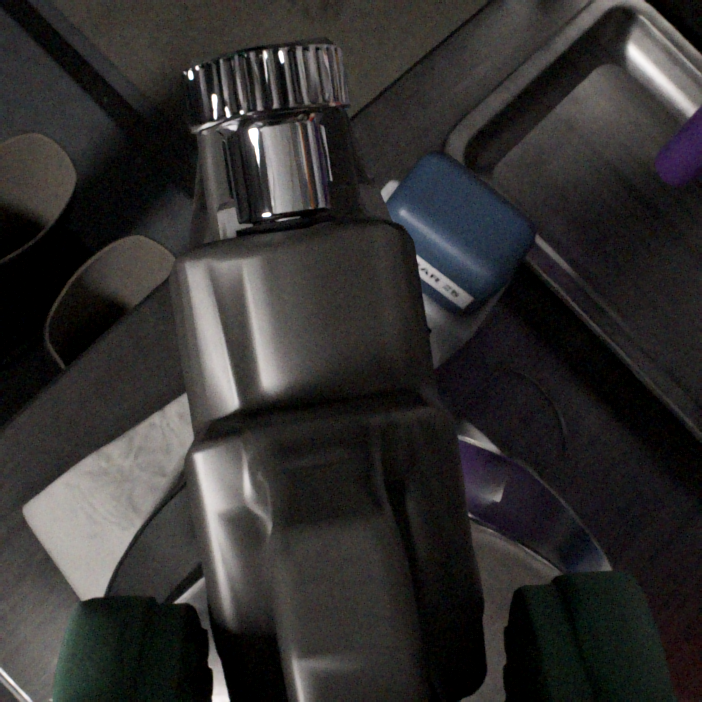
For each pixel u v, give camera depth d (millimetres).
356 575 94
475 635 110
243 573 108
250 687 109
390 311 119
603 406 496
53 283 1253
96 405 451
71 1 1528
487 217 410
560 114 522
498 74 525
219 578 108
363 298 118
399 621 93
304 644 93
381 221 118
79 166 1478
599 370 500
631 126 529
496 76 524
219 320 118
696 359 507
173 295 119
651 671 100
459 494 108
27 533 434
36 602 428
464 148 487
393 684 93
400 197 406
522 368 493
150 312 465
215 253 117
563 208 510
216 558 108
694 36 541
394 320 119
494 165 508
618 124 527
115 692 99
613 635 103
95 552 420
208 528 107
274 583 94
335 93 120
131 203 1481
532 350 495
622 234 514
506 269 408
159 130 1512
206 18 1564
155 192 1491
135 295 1193
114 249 1083
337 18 1605
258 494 106
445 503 108
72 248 1421
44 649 425
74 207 1464
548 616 108
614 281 507
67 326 1171
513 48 530
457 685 110
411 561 108
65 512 421
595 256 508
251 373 117
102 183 1479
